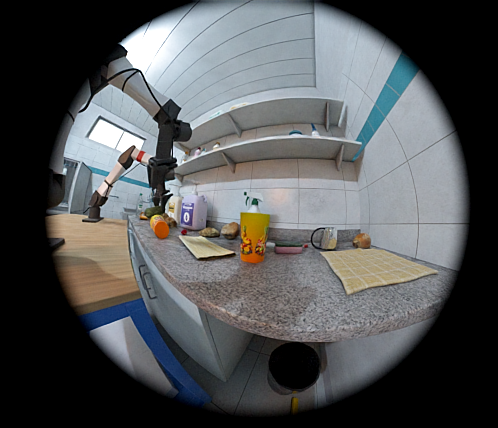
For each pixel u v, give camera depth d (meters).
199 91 0.761
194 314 0.121
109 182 0.181
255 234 0.260
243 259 0.264
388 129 0.127
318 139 0.419
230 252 0.288
